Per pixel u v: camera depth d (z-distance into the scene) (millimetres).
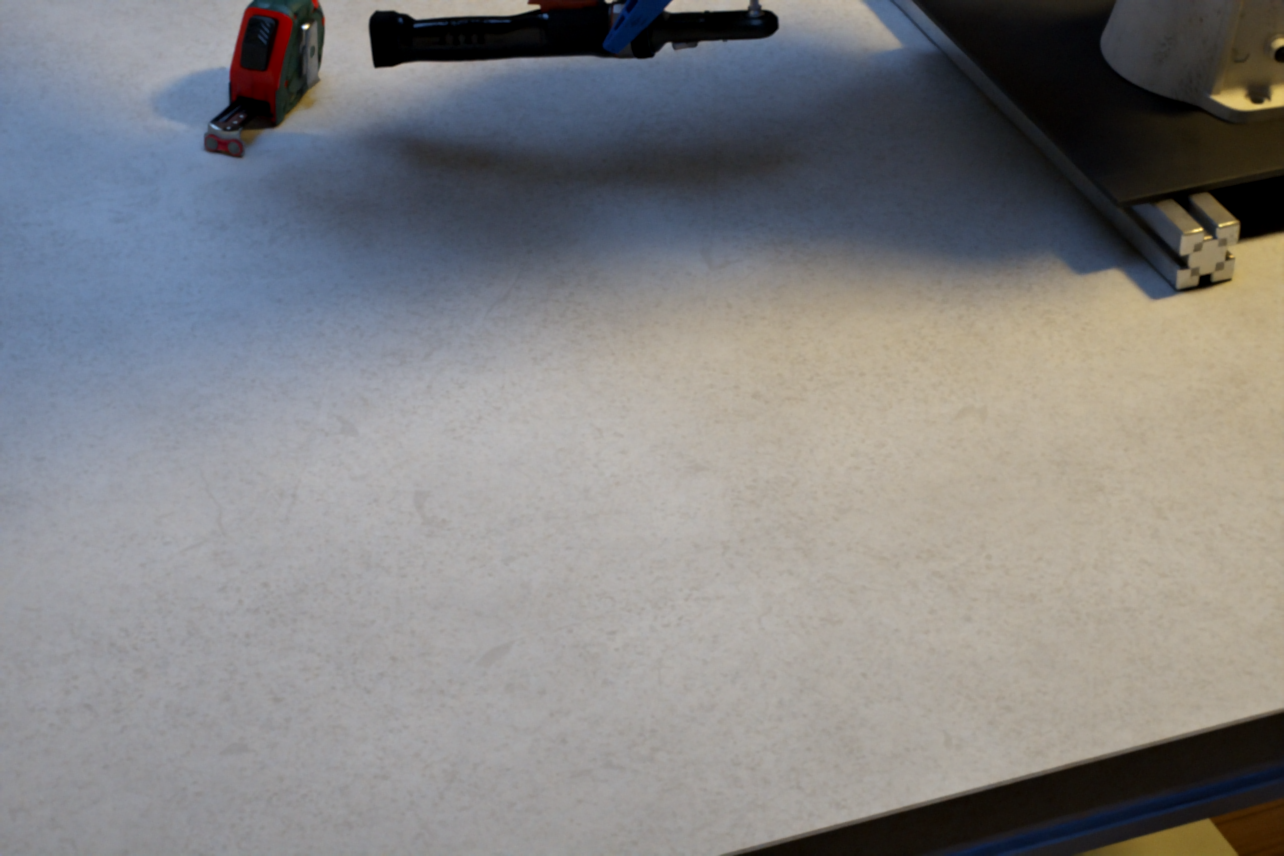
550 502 1878
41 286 2055
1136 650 1774
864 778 1688
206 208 2132
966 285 2067
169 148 2194
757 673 1756
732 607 1801
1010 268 2083
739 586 1816
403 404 1955
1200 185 2077
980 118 2237
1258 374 1990
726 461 1912
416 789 1678
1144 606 1806
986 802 1690
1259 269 2085
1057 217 2134
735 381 1978
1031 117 2148
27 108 2235
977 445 1927
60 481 1889
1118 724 1725
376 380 1975
